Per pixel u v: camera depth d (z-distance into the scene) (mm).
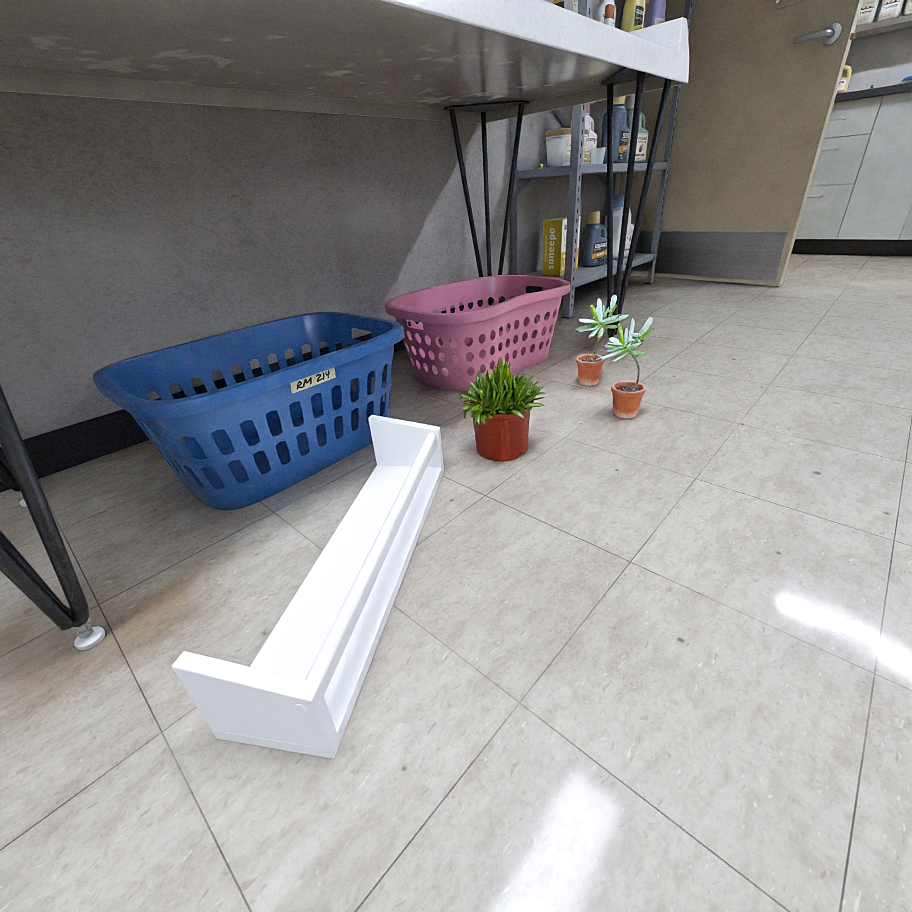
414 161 1603
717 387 1296
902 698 515
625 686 548
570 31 873
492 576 719
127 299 1119
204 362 1091
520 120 1595
